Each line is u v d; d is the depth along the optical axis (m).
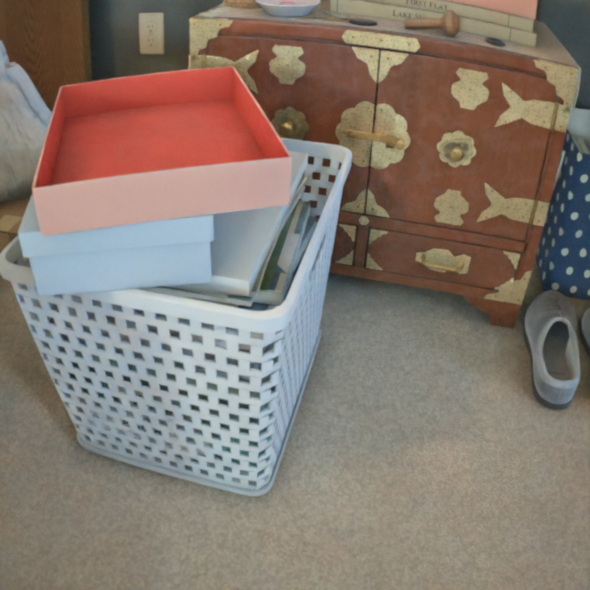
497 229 0.935
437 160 0.895
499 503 0.740
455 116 0.848
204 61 0.880
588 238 1.058
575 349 0.908
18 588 0.581
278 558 0.673
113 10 1.384
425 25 0.805
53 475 0.744
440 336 1.016
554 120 0.803
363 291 1.110
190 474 0.755
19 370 0.900
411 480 0.775
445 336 1.016
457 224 0.947
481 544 0.688
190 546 0.679
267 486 0.748
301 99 0.889
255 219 0.668
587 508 0.719
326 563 0.669
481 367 0.956
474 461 0.800
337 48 0.830
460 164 0.886
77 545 0.658
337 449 0.817
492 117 0.834
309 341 0.867
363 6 0.879
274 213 0.680
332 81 0.862
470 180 0.900
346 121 0.892
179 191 0.506
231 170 0.508
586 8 1.115
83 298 0.585
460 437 0.837
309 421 0.857
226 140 0.652
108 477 0.753
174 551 0.670
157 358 0.672
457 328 1.034
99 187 0.481
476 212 0.928
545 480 0.767
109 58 1.469
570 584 0.618
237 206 0.530
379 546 0.690
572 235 1.053
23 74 1.045
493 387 0.919
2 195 1.110
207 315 0.547
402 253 1.003
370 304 1.080
